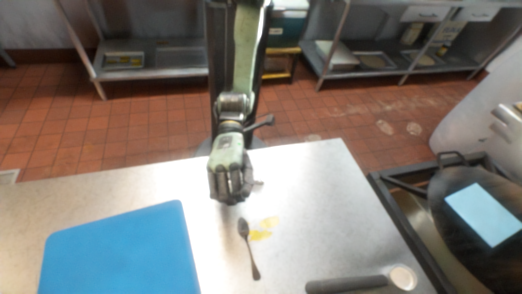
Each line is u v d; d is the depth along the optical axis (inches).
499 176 33.97
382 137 84.94
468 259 25.63
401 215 29.93
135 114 77.92
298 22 78.81
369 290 20.43
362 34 115.44
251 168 19.51
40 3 75.06
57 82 83.17
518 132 38.31
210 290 19.06
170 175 25.26
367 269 21.51
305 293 19.71
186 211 22.98
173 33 92.20
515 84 59.08
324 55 96.41
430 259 26.79
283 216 23.83
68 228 20.59
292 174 27.20
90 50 89.11
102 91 77.29
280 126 82.30
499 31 108.95
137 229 21.20
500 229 28.32
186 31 92.90
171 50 87.34
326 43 100.54
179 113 80.57
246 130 23.01
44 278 18.18
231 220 22.94
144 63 80.50
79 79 85.52
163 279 19.01
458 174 33.30
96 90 82.95
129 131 73.15
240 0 26.58
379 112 93.98
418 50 114.55
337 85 102.47
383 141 83.69
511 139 39.24
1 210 21.08
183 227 21.80
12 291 17.63
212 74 41.69
